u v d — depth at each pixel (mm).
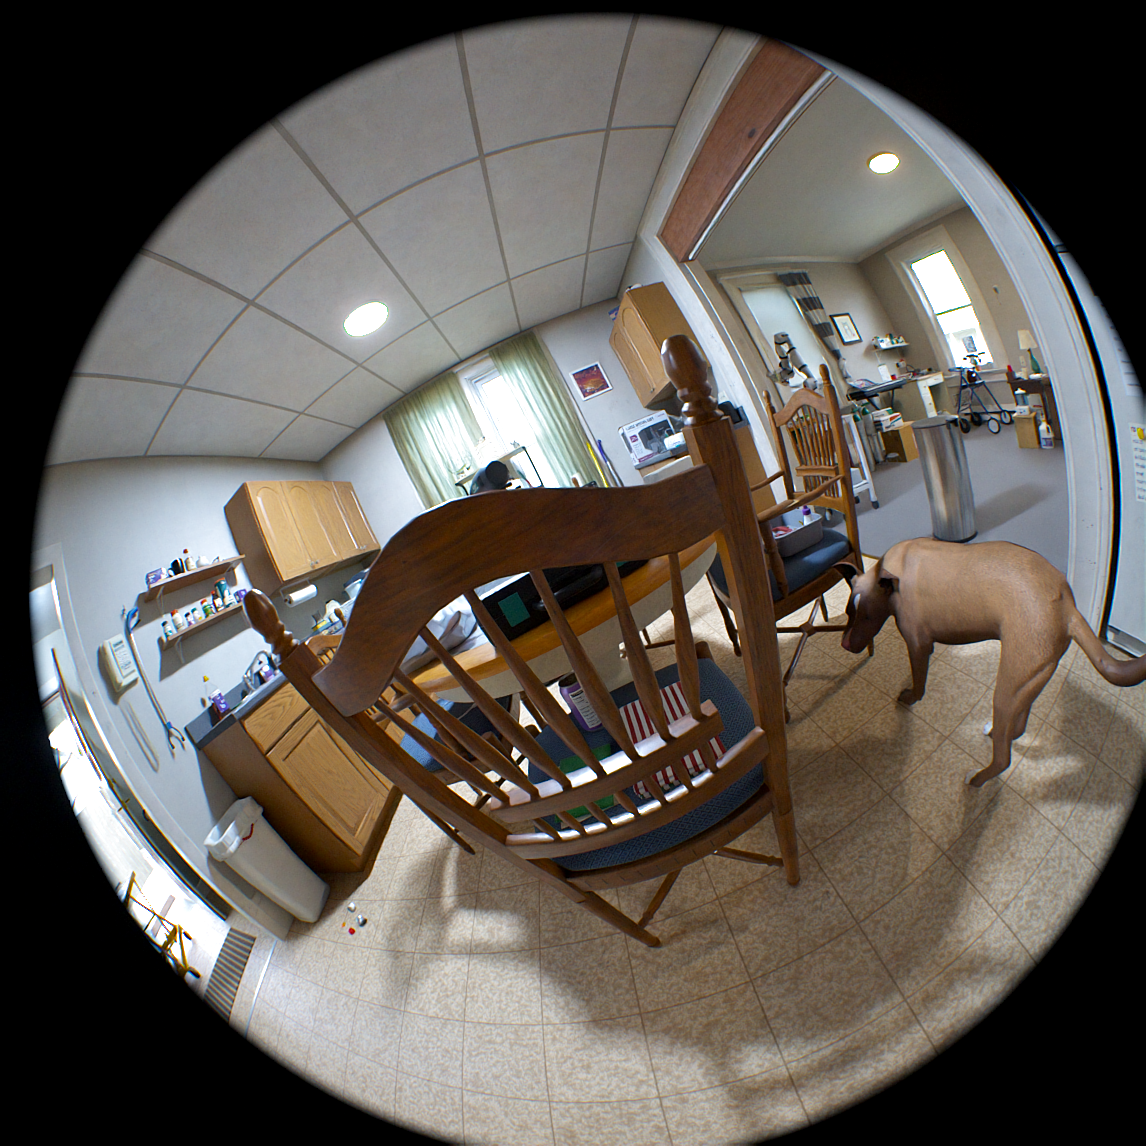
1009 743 326
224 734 806
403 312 1595
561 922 691
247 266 466
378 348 1805
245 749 832
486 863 983
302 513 1996
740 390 1981
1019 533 922
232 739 816
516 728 277
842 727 892
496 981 520
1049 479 936
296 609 1975
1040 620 253
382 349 1844
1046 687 420
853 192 1151
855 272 2733
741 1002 330
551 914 725
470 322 2164
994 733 368
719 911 579
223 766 839
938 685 764
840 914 418
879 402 3240
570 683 674
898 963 224
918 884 356
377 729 298
